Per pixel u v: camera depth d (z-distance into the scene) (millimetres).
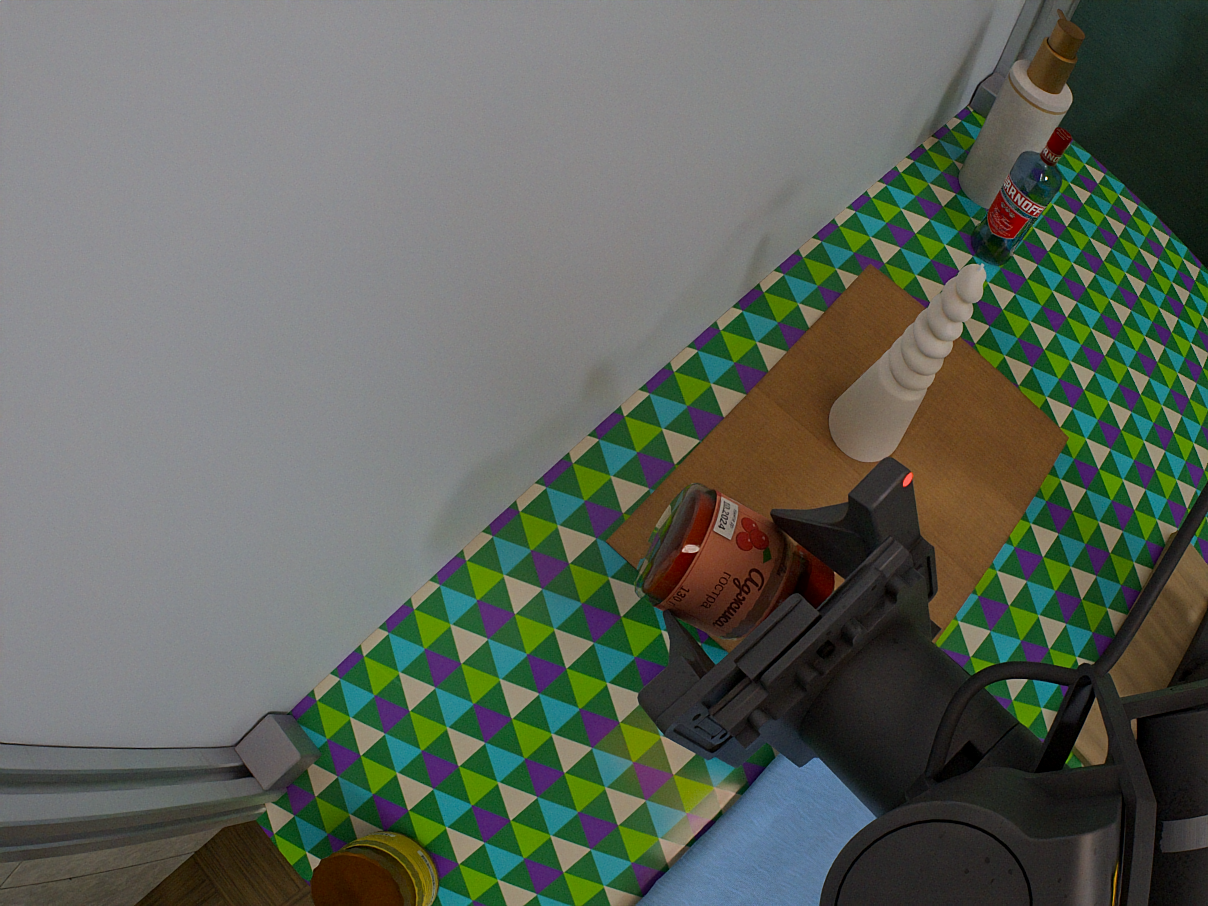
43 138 97
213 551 255
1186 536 161
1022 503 482
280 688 404
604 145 262
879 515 234
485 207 239
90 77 97
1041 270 549
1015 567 471
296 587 333
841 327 525
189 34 109
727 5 240
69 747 244
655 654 458
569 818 425
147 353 165
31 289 119
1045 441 496
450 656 458
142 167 125
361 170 183
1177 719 151
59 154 103
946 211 566
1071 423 505
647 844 420
